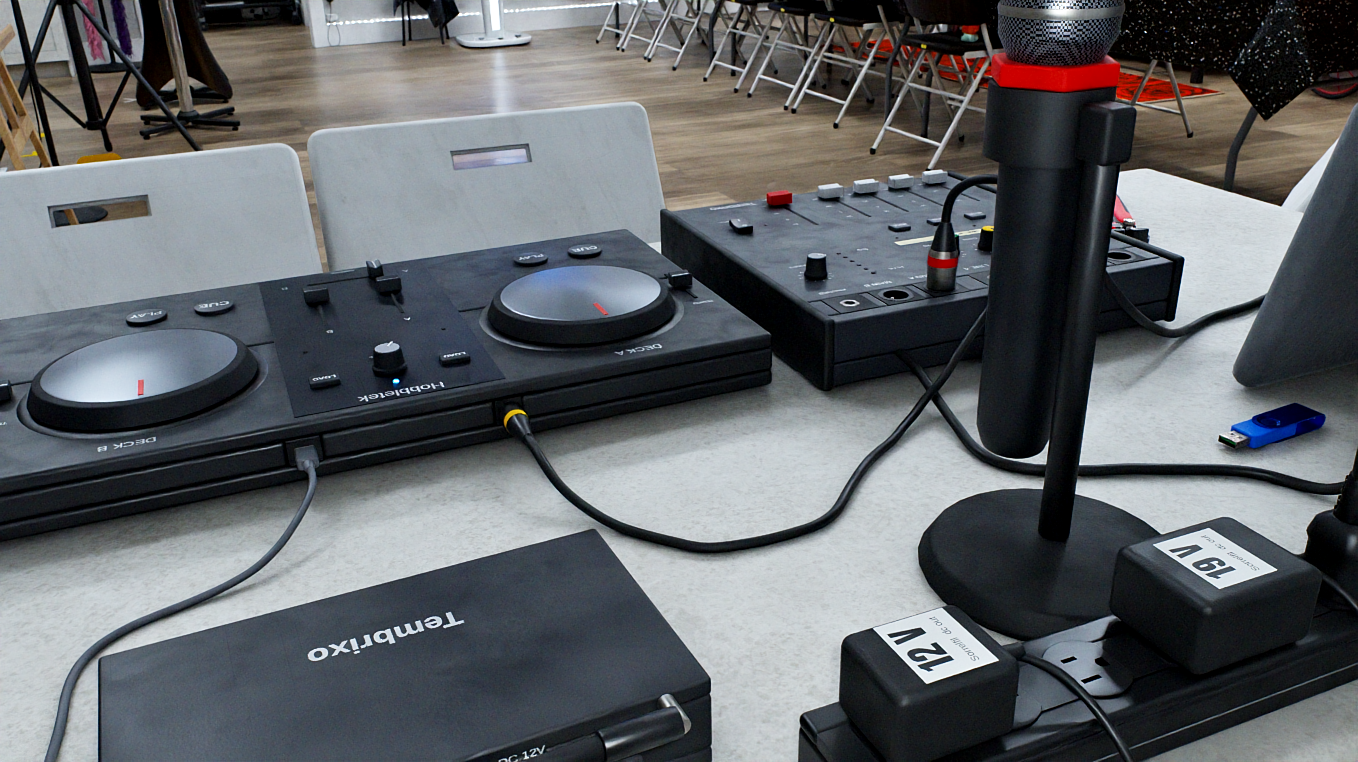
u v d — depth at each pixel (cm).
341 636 45.3
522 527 61.1
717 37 770.9
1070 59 47.3
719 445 69.2
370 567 58.0
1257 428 67.3
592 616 46.0
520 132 143.6
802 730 42.9
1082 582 52.1
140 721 41.0
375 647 44.6
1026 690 43.6
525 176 143.1
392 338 75.2
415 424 66.8
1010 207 50.9
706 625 52.8
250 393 67.8
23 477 59.3
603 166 146.4
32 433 63.7
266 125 537.0
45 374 67.3
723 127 505.5
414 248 137.9
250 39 827.0
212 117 547.9
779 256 85.7
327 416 64.7
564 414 70.5
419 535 60.7
